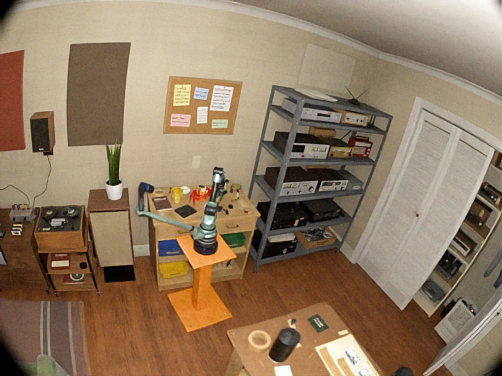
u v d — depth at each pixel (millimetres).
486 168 1744
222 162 2538
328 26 2019
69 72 1505
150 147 2157
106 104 1771
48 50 1359
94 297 1998
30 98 1452
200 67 2005
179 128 2179
